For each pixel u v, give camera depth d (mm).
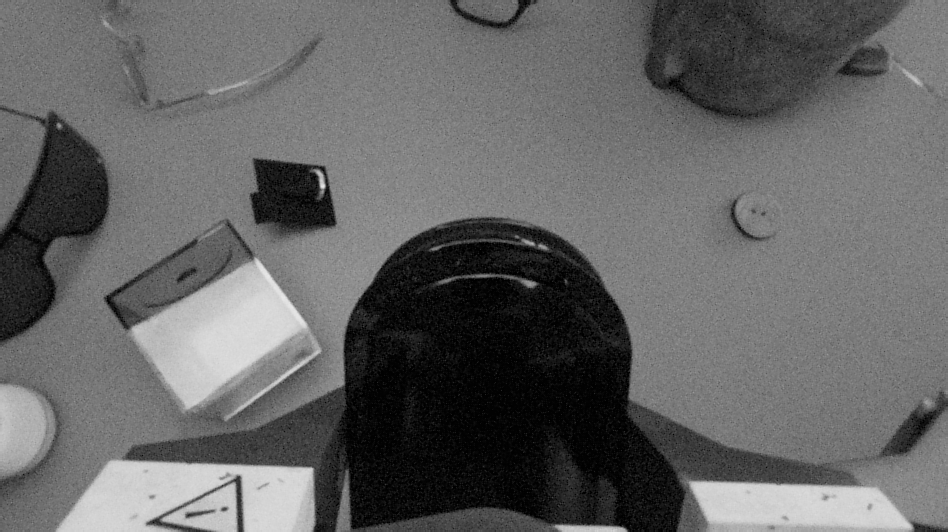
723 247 488
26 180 436
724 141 509
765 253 491
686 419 454
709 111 514
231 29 479
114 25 469
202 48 473
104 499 113
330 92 478
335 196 460
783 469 136
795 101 526
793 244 496
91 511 110
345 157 467
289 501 115
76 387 410
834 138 523
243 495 116
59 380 409
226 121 463
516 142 487
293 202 434
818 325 483
